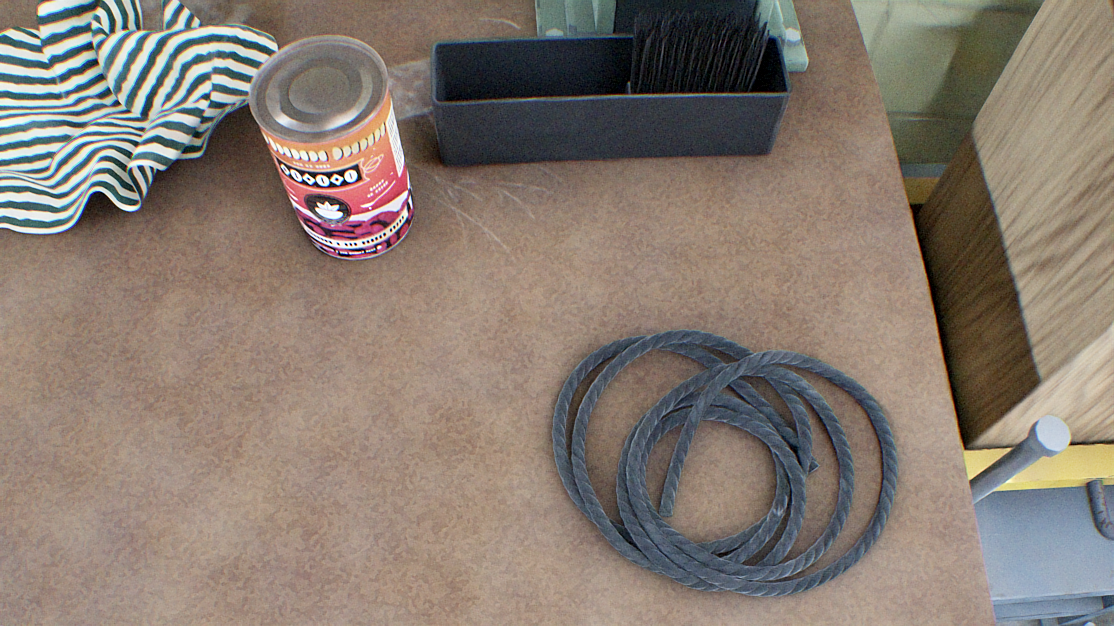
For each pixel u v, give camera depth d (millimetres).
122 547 491
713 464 514
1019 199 681
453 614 486
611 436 517
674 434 518
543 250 548
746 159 571
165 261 540
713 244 553
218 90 562
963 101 1110
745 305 542
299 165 457
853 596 495
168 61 510
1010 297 714
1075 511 929
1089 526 925
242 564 490
